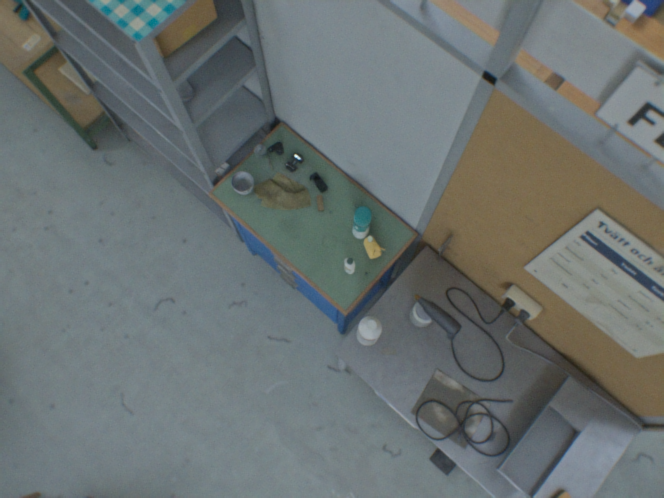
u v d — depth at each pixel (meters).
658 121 1.037
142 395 2.993
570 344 2.081
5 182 3.342
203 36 1.793
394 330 2.237
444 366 2.197
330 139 2.225
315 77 1.896
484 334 2.232
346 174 2.400
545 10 1.066
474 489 2.859
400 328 2.239
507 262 1.929
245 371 3.028
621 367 1.921
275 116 2.481
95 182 3.341
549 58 1.150
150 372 3.027
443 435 2.125
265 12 1.794
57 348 3.065
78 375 3.024
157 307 3.127
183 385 3.008
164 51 1.744
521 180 1.486
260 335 3.082
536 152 1.349
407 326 2.242
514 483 1.960
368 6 1.382
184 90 1.975
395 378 2.184
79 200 3.309
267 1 1.729
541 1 1.045
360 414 2.963
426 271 2.305
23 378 3.020
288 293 3.148
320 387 3.003
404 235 2.297
